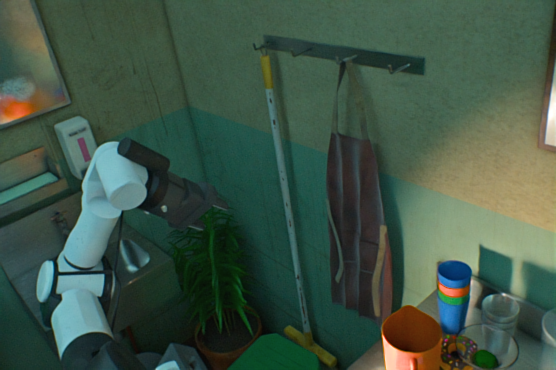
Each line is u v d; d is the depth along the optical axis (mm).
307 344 2110
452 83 1138
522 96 1030
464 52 1084
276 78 1605
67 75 1776
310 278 1977
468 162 1196
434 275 1447
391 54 1225
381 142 1380
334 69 1396
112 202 878
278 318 2353
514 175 1120
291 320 2260
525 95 1024
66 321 895
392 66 1238
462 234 1304
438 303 1269
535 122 1033
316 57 1429
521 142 1074
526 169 1092
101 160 912
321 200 1703
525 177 1102
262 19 1534
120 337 1952
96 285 1003
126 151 879
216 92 1912
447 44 1106
